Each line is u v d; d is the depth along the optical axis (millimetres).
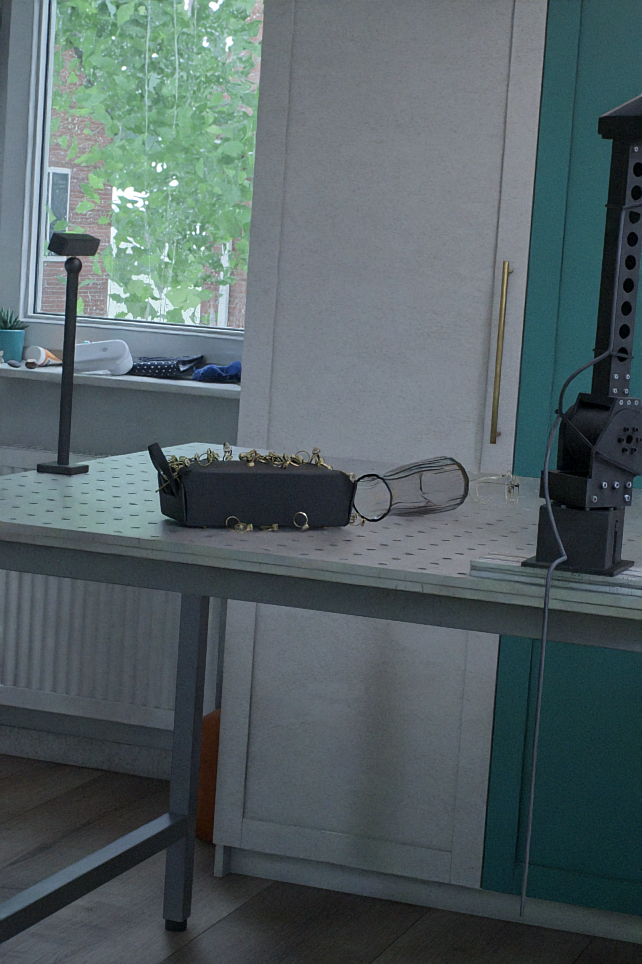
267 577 2693
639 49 3889
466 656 4098
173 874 3970
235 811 4281
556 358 3989
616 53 3903
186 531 2820
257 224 4158
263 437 4192
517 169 3976
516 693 4062
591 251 3950
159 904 4131
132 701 4960
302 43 4105
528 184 3971
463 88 4005
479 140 4003
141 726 5060
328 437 4155
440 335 4061
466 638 4095
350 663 4179
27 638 5038
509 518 3163
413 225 4061
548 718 4054
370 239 4092
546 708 4053
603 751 4023
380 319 4099
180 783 3949
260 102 4135
